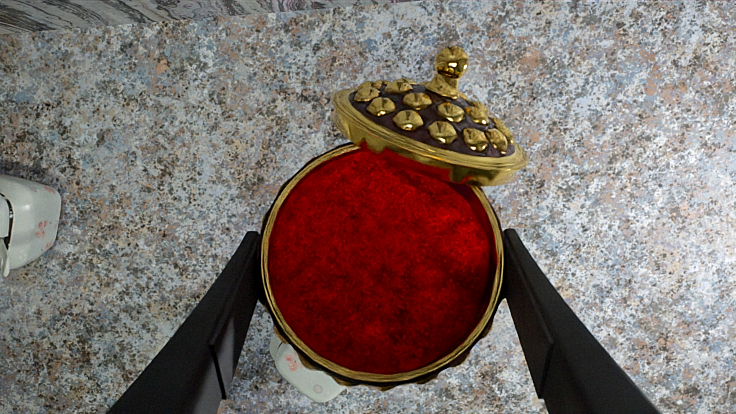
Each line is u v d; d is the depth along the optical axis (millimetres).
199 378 101
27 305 513
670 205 476
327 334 136
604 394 91
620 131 469
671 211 477
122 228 499
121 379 520
